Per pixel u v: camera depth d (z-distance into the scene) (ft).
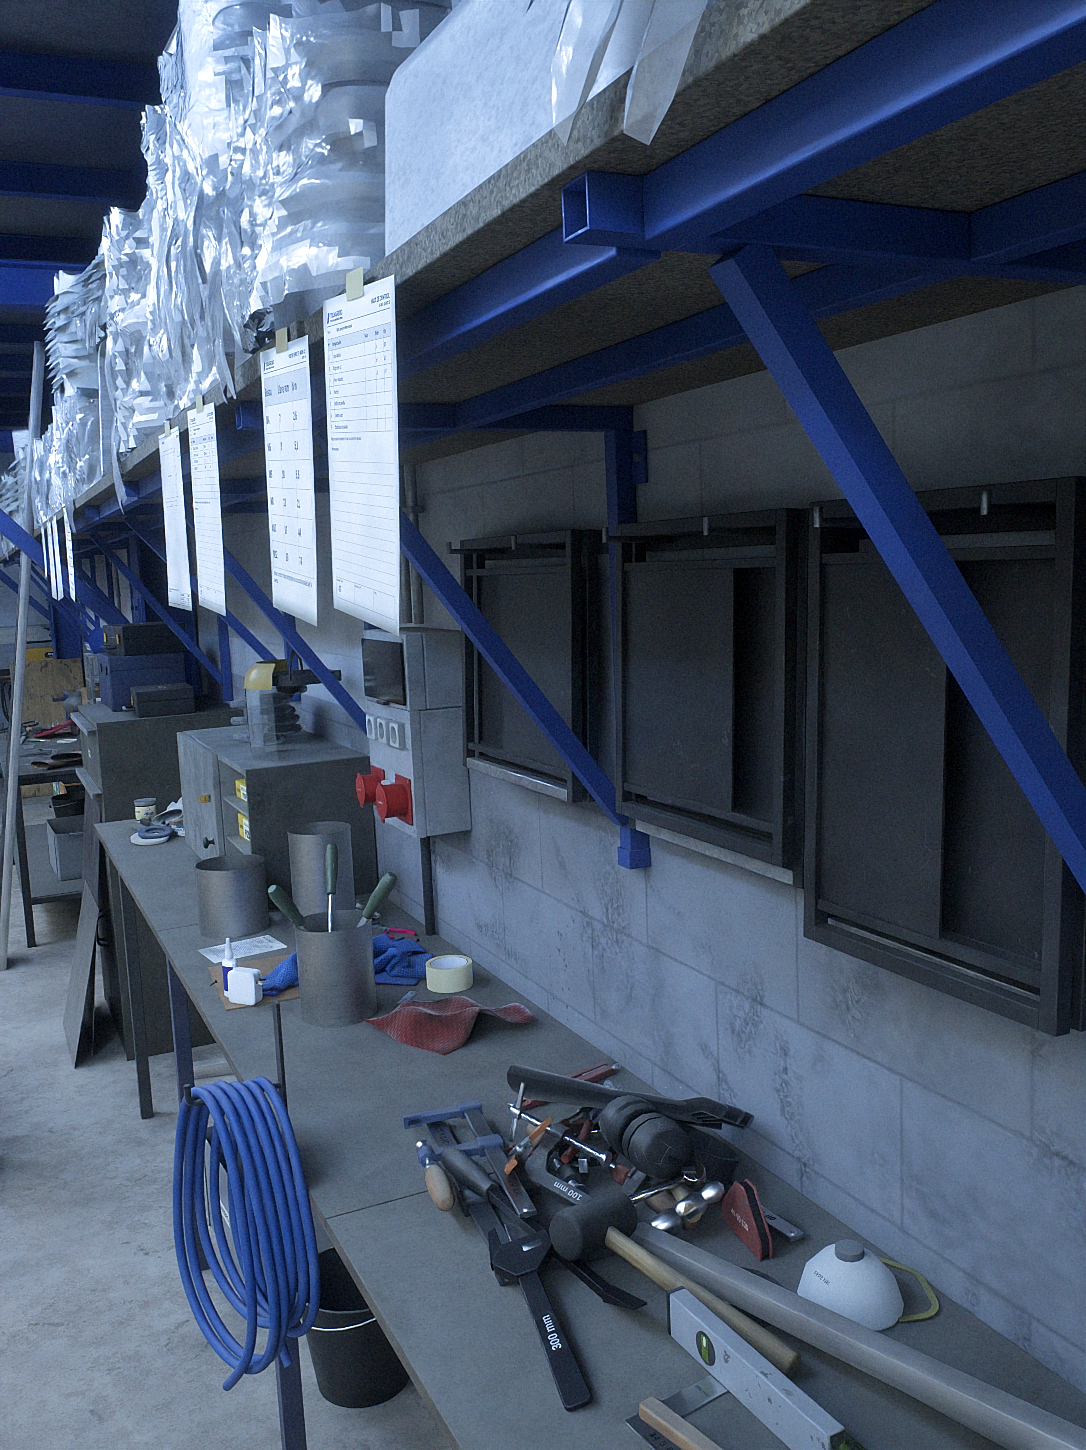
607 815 6.452
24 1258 10.943
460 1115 6.221
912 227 2.769
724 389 5.473
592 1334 4.534
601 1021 7.173
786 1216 5.284
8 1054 15.784
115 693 16.059
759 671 5.214
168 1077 14.836
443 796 8.646
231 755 11.251
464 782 8.707
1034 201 2.665
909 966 4.123
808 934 4.604
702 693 5.436
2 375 31.988
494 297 3.151
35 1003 17.683
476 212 2.807
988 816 3.946
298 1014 7.998
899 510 2.832
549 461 7.120
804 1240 5.091
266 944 9.550
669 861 6.294
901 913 4.183
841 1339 4.048
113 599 27.529
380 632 8.908
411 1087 6.789
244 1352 5.727
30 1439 8.590
